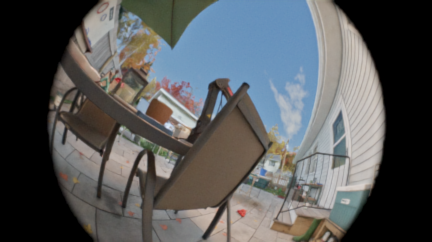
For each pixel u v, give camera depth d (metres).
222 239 0.508
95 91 0.100
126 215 0.309
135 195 0.599
